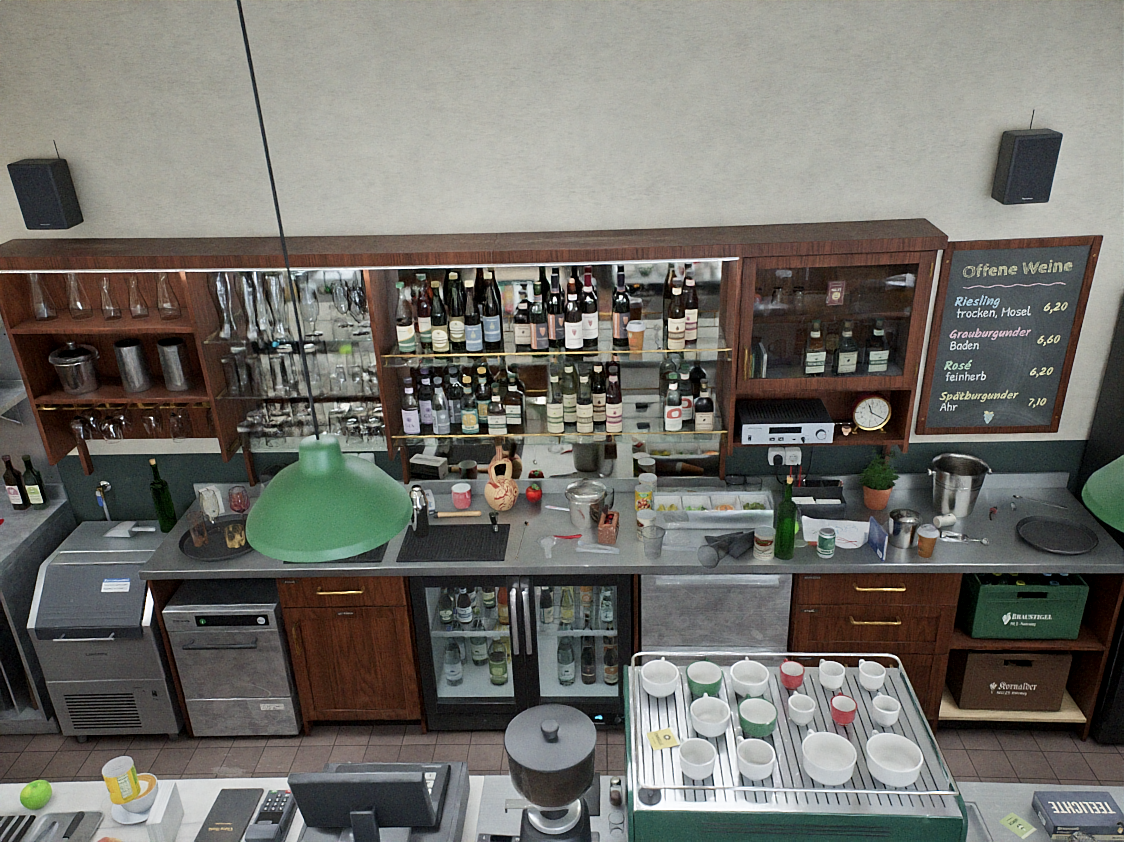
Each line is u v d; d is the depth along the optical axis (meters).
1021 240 3.758
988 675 4.041
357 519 1.553
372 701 4.176
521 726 2.186
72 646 4.064
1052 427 4.102
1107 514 1.553
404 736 4.262
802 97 3.574
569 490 4.018
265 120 3.686
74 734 4.281
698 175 3.709
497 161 3.715
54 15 3.562
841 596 3.828
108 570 4.075
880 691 2.423
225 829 2.685
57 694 4.182
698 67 3.541
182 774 4.128
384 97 3.630
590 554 3.872
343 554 1.536
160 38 3.577
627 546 3.916
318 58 3.581
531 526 4.086
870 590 3.758
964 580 4.014
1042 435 4.144
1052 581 3.883
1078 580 3.890
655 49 3.519
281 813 2.674
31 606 4.058
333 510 1.543
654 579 3.829
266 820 2.652
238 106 3.668
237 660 4.085
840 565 3.749
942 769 2.187
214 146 3.737
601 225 3.808
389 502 1.606
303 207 3.826
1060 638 3.941
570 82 3.579
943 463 4.111
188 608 3.994
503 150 3.696
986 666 4.022
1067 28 3.452
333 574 3.863
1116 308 3.888
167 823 2.624
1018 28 3.455
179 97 3.664
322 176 3.769
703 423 3.941
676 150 3.671
